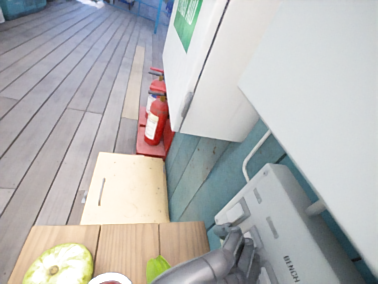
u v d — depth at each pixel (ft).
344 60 0.233
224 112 1.007
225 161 1.425
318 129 0.257
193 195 1.978
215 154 1.606
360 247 0.193
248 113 1.046
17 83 5.821
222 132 1.123
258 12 0.671
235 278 0.501
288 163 0.870
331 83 0.246
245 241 0.685
